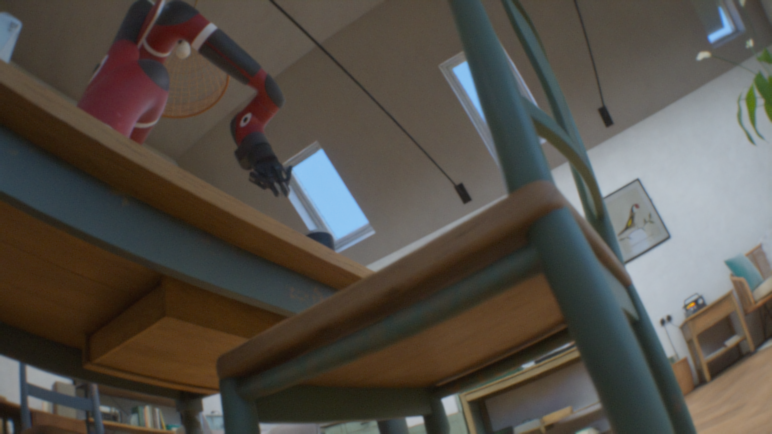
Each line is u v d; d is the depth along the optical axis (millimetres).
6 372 2120
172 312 715
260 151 1159
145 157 538
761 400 838
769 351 1661
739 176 3097
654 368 448
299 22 4092
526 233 291
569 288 252
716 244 3077
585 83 3938
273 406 453
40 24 2950
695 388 2533
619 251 540
